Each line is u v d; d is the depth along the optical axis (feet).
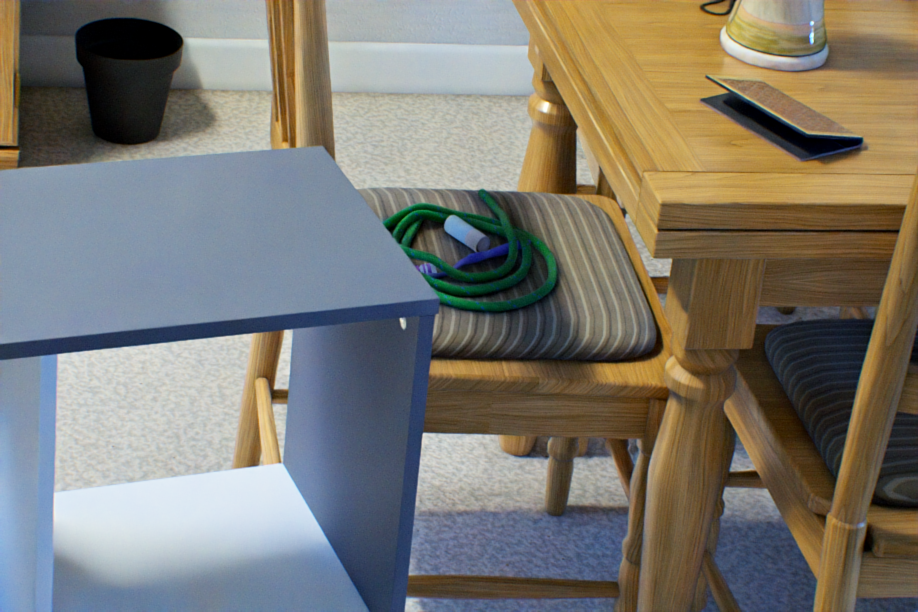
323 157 8.113
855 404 7.978
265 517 8.397
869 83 9.073
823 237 8.158
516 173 14.126
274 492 8.541
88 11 14.390
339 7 14.693
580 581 9.446
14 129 12.981
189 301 7.142
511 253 9.451
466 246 9.573
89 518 8.277
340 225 7.683
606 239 9.785
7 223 7.453
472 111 14.844
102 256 7.331
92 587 7.930
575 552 10.724
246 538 8.272
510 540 10.752
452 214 9.732
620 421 9.098
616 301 9.303
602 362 9.099
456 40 14.942
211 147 13.995
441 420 9.001
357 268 7.438
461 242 9.598
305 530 8.353
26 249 7.318
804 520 8.546
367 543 7.942
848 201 8.130
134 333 6.965
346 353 7.973
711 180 8.161
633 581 9.395
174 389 11.581
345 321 7.230
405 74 14.927
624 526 10.950
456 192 10.017
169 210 7.648
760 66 9.096
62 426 11.186
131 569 8.042
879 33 9.543
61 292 7.107
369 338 7.755
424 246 9.528
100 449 11.048
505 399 8.994
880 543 8.222
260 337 10.291
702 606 9.880
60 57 14.436
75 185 7.732
